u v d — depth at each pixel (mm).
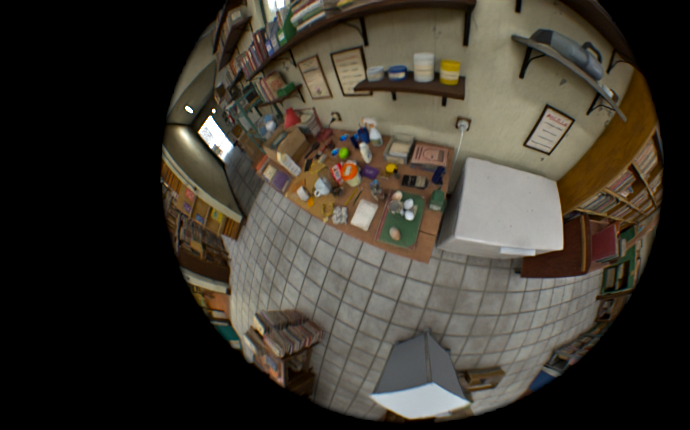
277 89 731
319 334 654
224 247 956
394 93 771
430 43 487
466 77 579
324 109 1036
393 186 857
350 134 1150
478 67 514
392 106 866
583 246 364
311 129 1108
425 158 866
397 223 708
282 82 749
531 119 601
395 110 887
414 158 870
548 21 166
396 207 636
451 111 774
